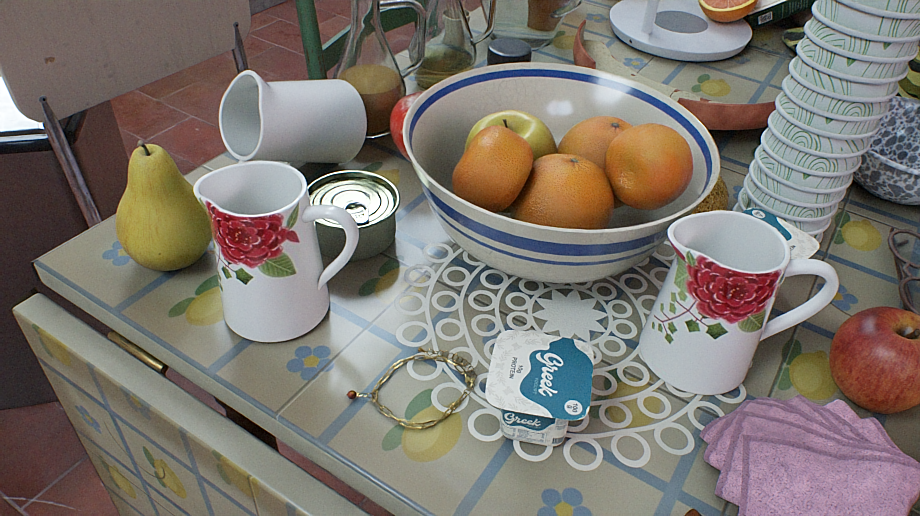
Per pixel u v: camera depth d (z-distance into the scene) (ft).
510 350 1.455
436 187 1.565
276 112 1.889
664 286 1.575
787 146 1.853
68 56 2.826
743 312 1.444
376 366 1.623
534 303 1.806
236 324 1.637
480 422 1.522
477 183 1.582
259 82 1.860
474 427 1.511
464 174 1.591
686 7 3.230
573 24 3.162
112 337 1.753
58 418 4.334
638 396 1.596
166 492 1.969
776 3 3.061
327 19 9.008
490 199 1.600
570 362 1.435
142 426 1.740
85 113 3.524
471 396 1.571
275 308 1.586
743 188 2.121
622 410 1.566
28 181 3.415
